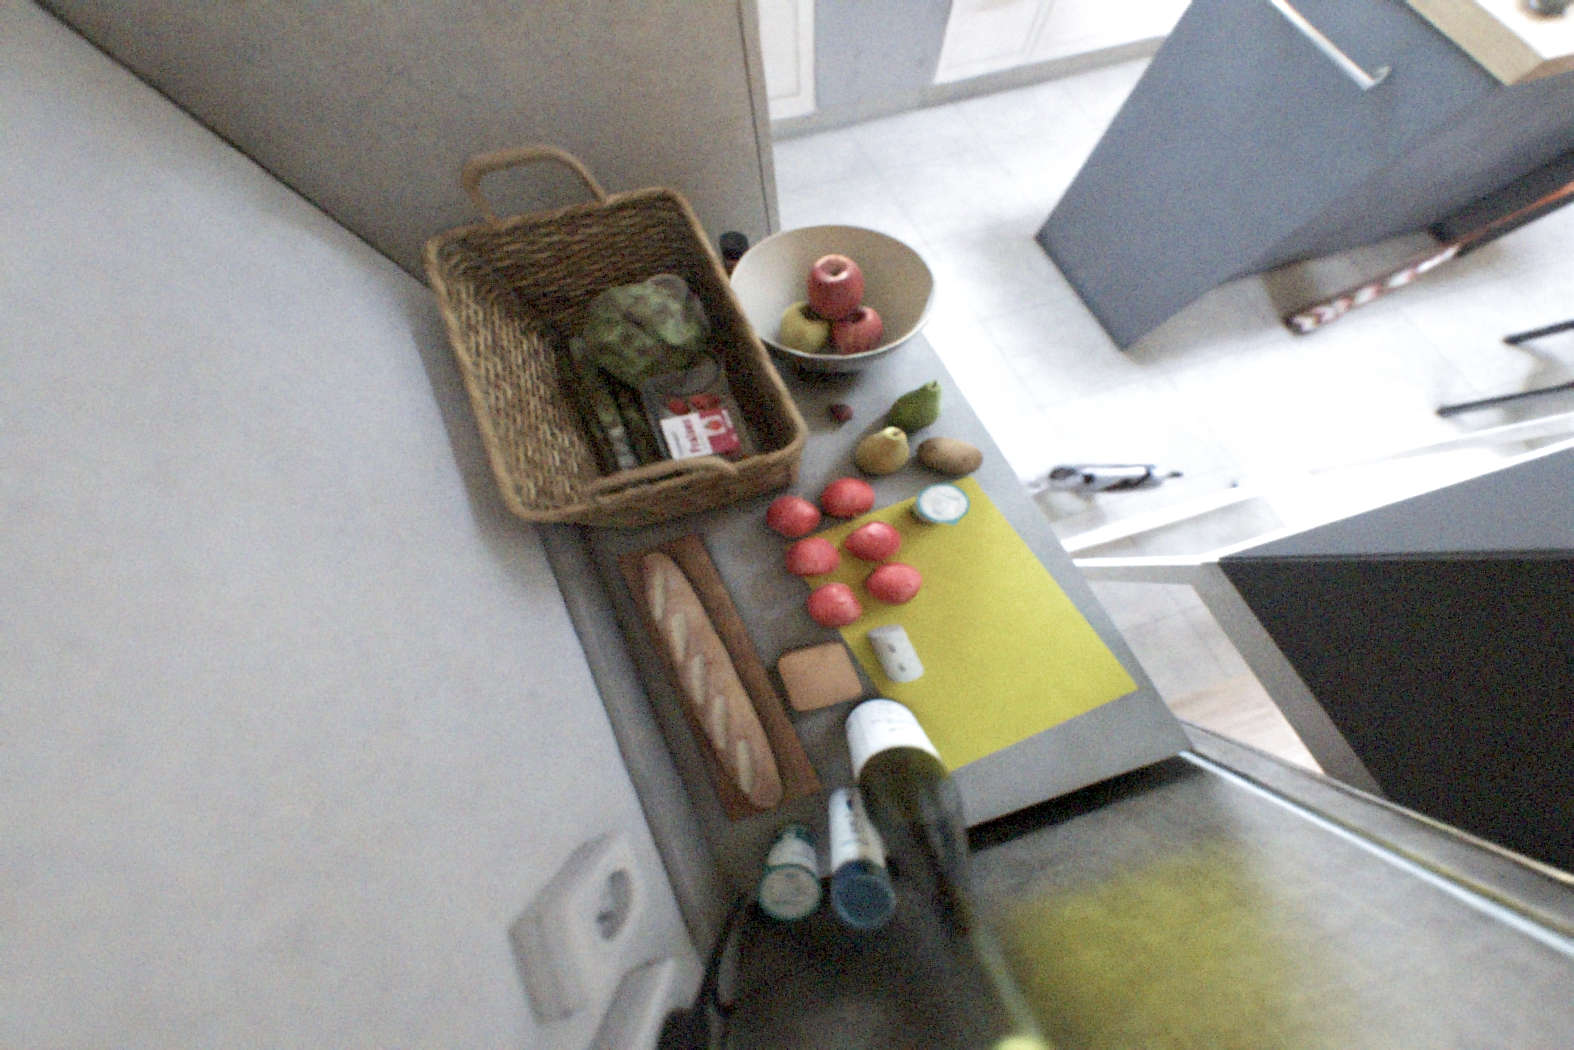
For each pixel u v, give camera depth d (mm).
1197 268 1201
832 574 473
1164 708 442
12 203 180
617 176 398
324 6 253
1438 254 1254
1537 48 648
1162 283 1305
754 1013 310
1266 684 500
